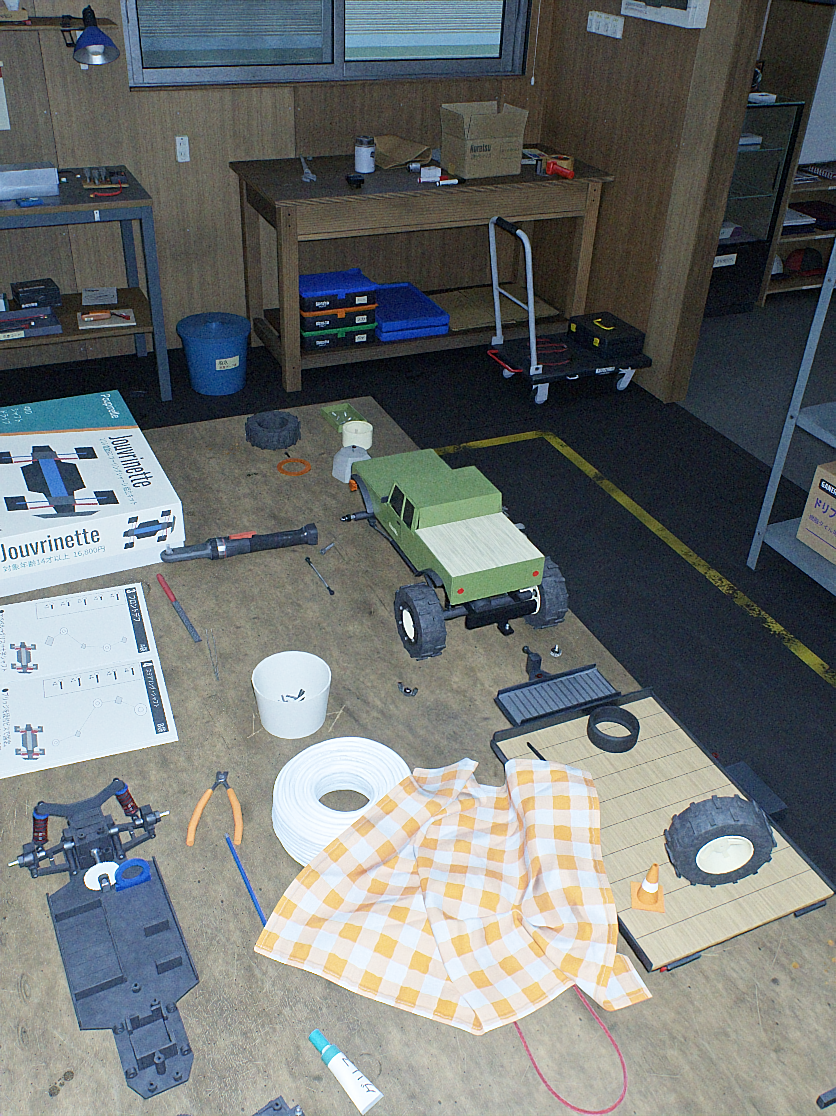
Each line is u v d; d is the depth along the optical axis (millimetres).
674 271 3764
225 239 4084
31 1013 994
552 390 4044
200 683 1406
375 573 1644
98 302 3824
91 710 1343
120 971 1032
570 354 3974
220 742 1312
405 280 4513
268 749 1305
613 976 1050
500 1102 939
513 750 1240
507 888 1121
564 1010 1018
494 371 4179
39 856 1122
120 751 1290
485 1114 929
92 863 1136
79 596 1551
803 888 1084
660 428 3796
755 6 3219
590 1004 1025
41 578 1566
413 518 1473
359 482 1635
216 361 3792
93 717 1332
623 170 3922
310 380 4034
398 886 1133
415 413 3822
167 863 1150
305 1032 988
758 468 3562
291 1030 990
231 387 3886
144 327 3641
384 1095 940
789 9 4433
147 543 1614
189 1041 976
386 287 4373
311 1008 1010
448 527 1484
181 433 2025
